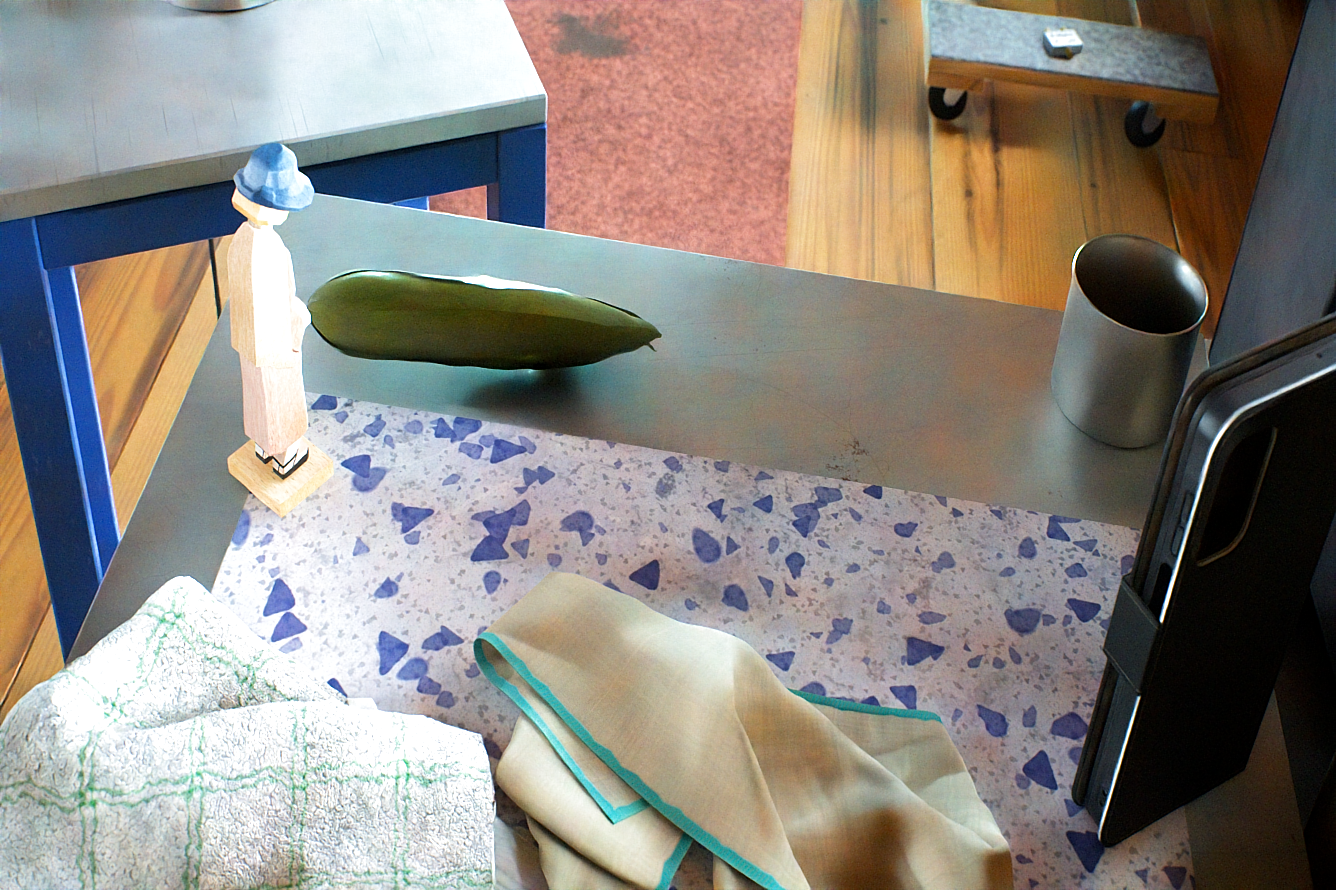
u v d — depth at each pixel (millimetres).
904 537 718
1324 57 895
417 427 744
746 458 746
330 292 744
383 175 942
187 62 951
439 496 715
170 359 2004
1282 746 656
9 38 955
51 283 1287
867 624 683
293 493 700
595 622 650
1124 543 726
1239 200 2402
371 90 945
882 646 675
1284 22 2772
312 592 673
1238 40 2719
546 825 588
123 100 921
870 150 2422
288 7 1000
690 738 610
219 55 959
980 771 636
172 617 604
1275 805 636
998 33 2413
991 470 753
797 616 683
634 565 696
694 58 2549
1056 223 2329
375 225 844
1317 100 900
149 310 2063
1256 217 991
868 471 746
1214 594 557
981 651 677
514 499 717
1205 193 2408
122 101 920
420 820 579
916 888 585
